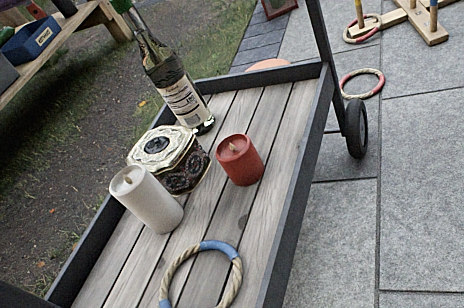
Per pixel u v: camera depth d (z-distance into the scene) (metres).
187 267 0.594
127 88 1.662
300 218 0.592
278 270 0.509
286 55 1.374
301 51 1.355
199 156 0.704
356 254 0.776
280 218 0.539
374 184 0.872
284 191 0.624
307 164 0.623
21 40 1.695
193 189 0.704
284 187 0.630
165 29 1.959
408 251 0.742
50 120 1.735
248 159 0.622
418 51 1.123
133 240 0.677
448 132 0.893
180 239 0.638
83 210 1.203
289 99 0.781
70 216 1.207
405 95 1.025
